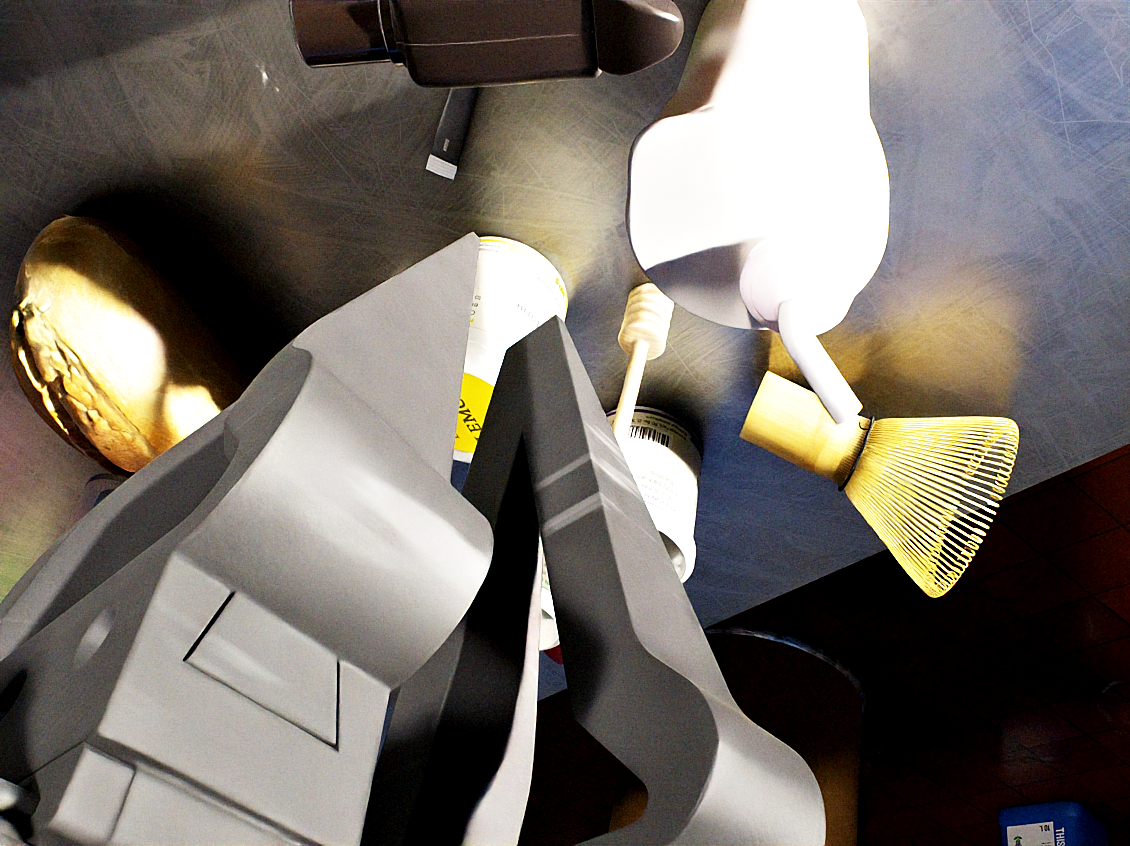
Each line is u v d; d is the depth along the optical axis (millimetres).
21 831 55
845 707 2311
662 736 96
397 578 72
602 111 382
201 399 481
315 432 69
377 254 464
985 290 404
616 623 108
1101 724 2297
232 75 408
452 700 122
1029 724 2367
